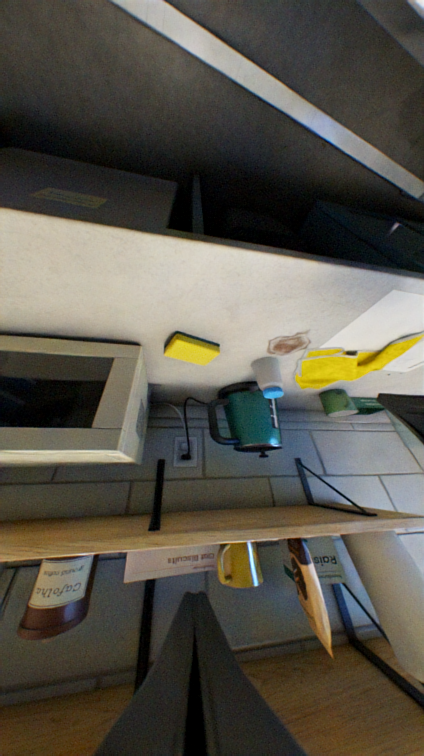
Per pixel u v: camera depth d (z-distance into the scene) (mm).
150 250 226
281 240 774
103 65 509
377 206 792
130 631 405
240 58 446
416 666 312
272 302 299
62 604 307
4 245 218
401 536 593
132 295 282
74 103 560
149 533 336
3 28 465
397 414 203
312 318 331
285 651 422
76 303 292
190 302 295
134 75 523
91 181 522
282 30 474
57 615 300
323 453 716
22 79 525
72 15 453
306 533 362
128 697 343
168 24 411
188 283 266
